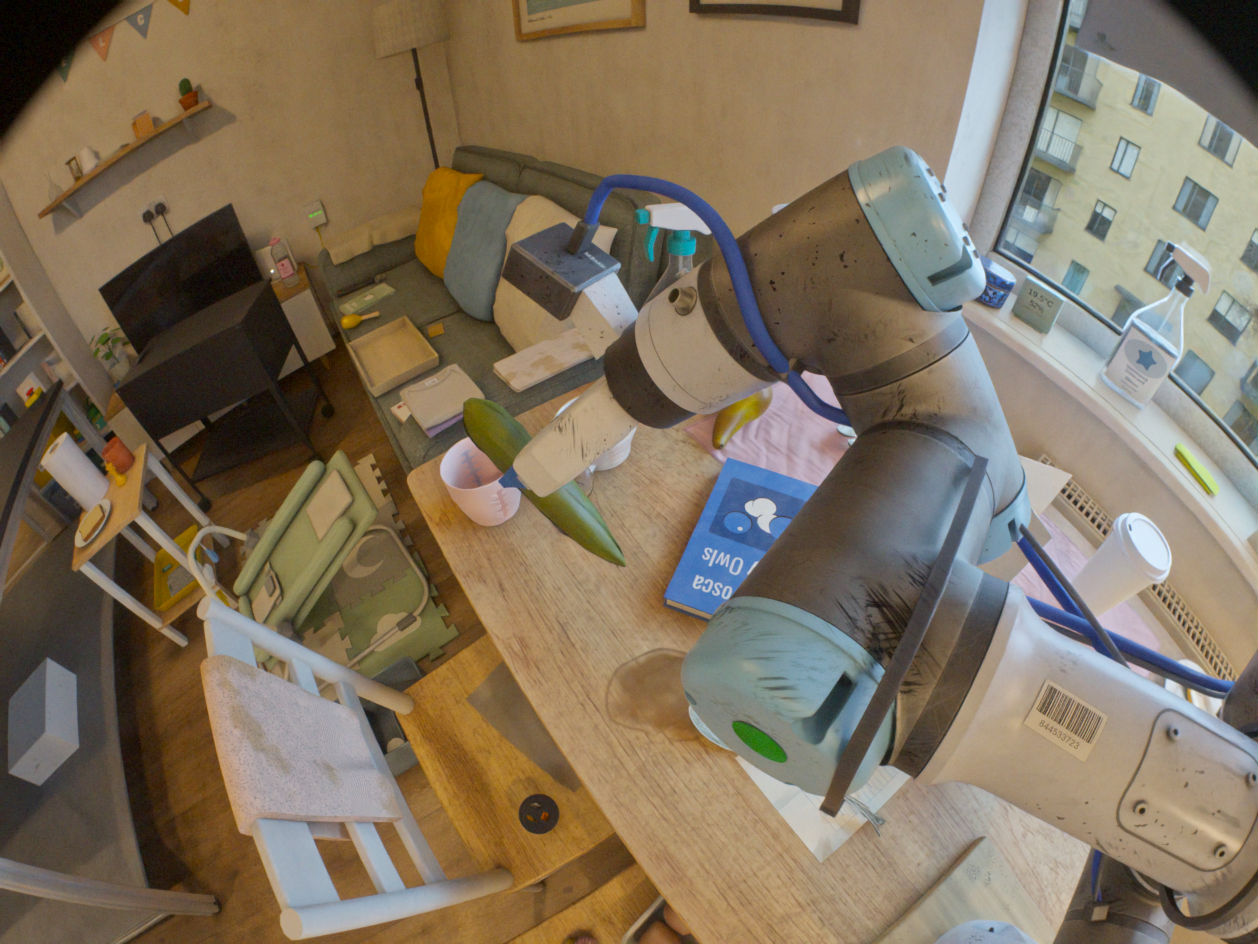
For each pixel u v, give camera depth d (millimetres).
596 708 473
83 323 1189
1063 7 250
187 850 962
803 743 113
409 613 1358
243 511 1605
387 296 1521
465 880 518
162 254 1211
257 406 1964
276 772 352
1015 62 396
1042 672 99
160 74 681
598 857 1043
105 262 1103
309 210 1650
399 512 1564
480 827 670
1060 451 673
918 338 145
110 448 968
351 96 1353
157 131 821
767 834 408
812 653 112
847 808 415
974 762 105
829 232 134
